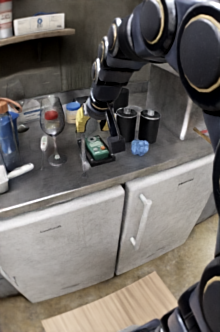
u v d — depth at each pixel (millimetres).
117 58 217
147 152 814
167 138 894
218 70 64
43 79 997
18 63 887
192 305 104
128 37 156
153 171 775
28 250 713
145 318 497
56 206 676
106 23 933
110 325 481
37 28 690
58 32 693
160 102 940
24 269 785
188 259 1384
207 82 72
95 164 740
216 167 78
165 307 521
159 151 822
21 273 797
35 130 917
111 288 1233
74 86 1095
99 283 1259
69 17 842
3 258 684
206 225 1607
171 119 904
